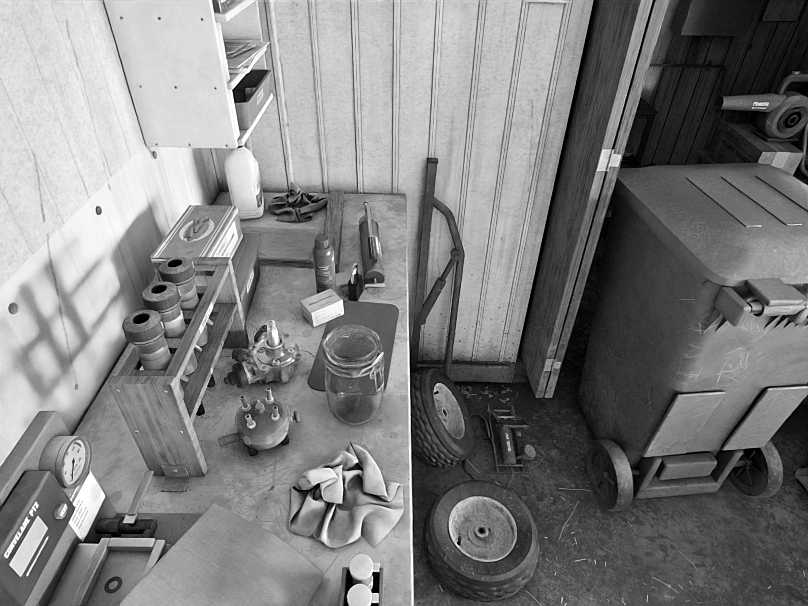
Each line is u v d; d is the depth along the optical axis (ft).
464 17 4.882
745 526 6.192
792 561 5.874
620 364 6.110
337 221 5.216
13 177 2.750
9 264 2.730
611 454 5.998
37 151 2.933
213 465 3.108
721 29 9.841
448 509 5.782
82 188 3.359
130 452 3.169
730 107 6.388
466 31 4.955
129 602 2.201
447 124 5.504
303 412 3.435
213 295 3.168
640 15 4.153
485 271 6.655
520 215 6.173
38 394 2.975
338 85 5.259
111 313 3.729
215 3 3.650
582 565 5.797
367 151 5.687
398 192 5.988
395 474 3.081
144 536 2.602
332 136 5.584
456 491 5.932
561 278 5.906
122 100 3.829
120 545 2.422
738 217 4.615
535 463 6.827
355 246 5.050
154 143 4.164
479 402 7.629
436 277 6.730
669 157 11.957
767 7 9.997
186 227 3.938
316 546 2.735
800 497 6.506
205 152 5.513
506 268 6.643
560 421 7.379
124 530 2.631
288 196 5.717
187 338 2.861
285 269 4.724
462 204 6.067
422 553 5.871
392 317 4.202
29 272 2.888
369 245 4.570
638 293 5.460
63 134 3.161
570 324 6.159
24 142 2.827
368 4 4.816
